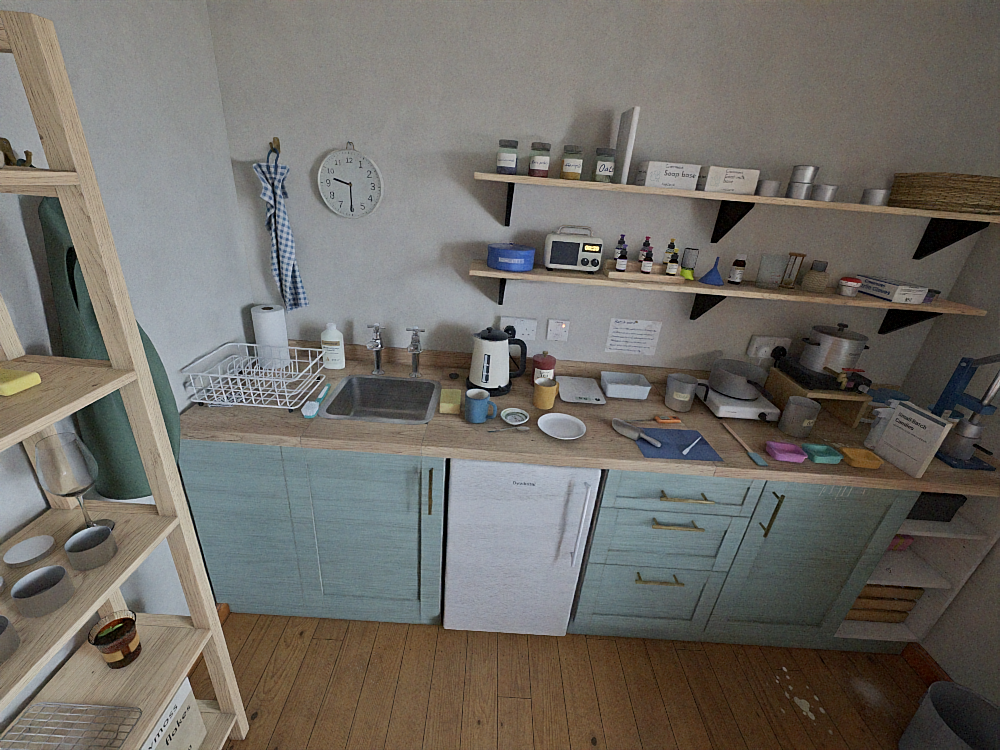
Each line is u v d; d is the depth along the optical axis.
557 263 1.487
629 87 1.398
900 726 1.479
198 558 1.022
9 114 0.819
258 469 1.327
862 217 1.552
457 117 1.439
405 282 1.670
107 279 0.728
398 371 1.724
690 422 1.518
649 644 1.681
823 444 1.388
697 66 1.373
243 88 1.413
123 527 0.903
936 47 1.345
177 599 1.394
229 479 1.344
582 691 1.505
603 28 1.336
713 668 1.614
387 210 1.563
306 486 1.351
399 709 1.411
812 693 1.558
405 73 1.391
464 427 1.372
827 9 1.309
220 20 1.340
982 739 1.338
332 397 1.483
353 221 1.580
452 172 1.508
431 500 1.315
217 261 1.469
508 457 1.272
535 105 1.422
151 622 1.099
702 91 1.400
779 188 1.366
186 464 1.322
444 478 1.357
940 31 1.328
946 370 1.649
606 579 1.513
